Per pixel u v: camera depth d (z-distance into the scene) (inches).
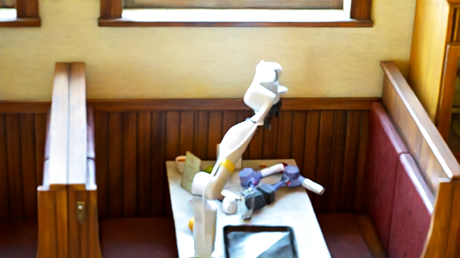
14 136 204.03
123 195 212.66
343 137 215.45
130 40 200.42
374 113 207.99
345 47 207.98
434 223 172.79
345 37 207.16
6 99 201.00
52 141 170.64
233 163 178.81
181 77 204.98
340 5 208.66
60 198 160.41
